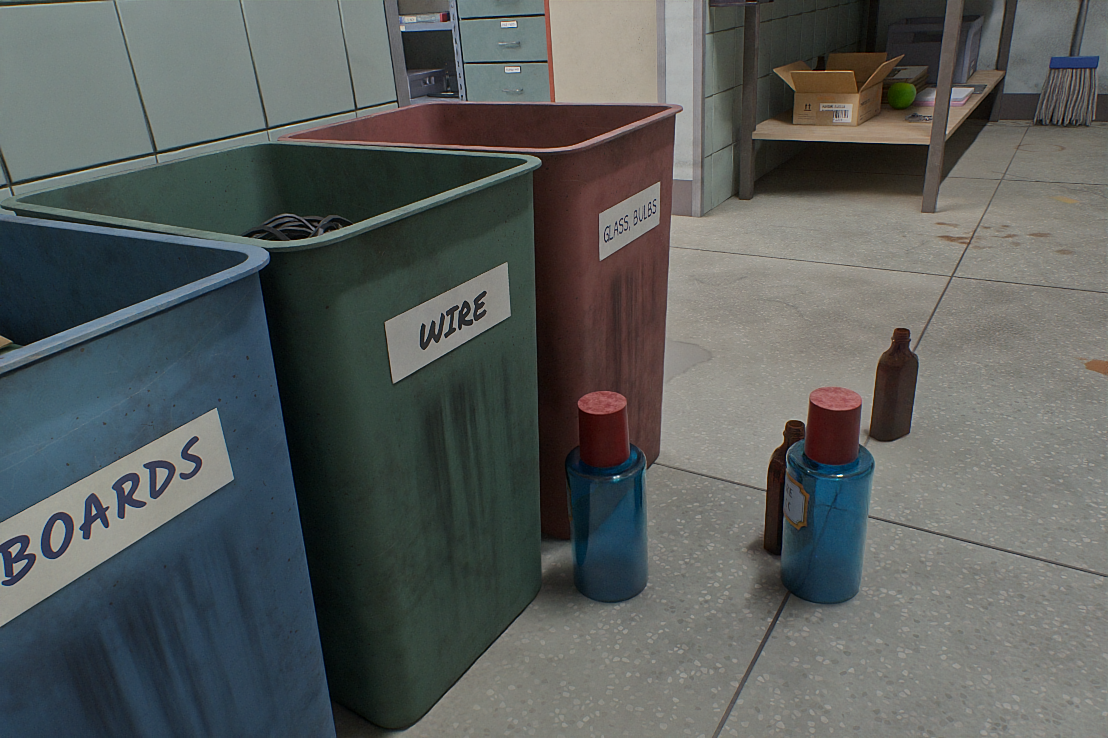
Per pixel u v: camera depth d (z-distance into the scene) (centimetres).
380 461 62.0
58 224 60.6
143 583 46.2
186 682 50.3
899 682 75.0
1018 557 89.5
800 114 232.3
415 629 70.7
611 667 79.0
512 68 372.6
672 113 91.4
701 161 216.4
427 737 72.9
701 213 222.6
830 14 294.7
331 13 105.5
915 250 185.8
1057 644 77.9
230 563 51.5
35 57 77.0
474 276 66.8
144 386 43.8
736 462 110.5
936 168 206.9
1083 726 69.5
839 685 75.2
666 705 74.4
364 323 57.4
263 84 98.6
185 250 53.6
